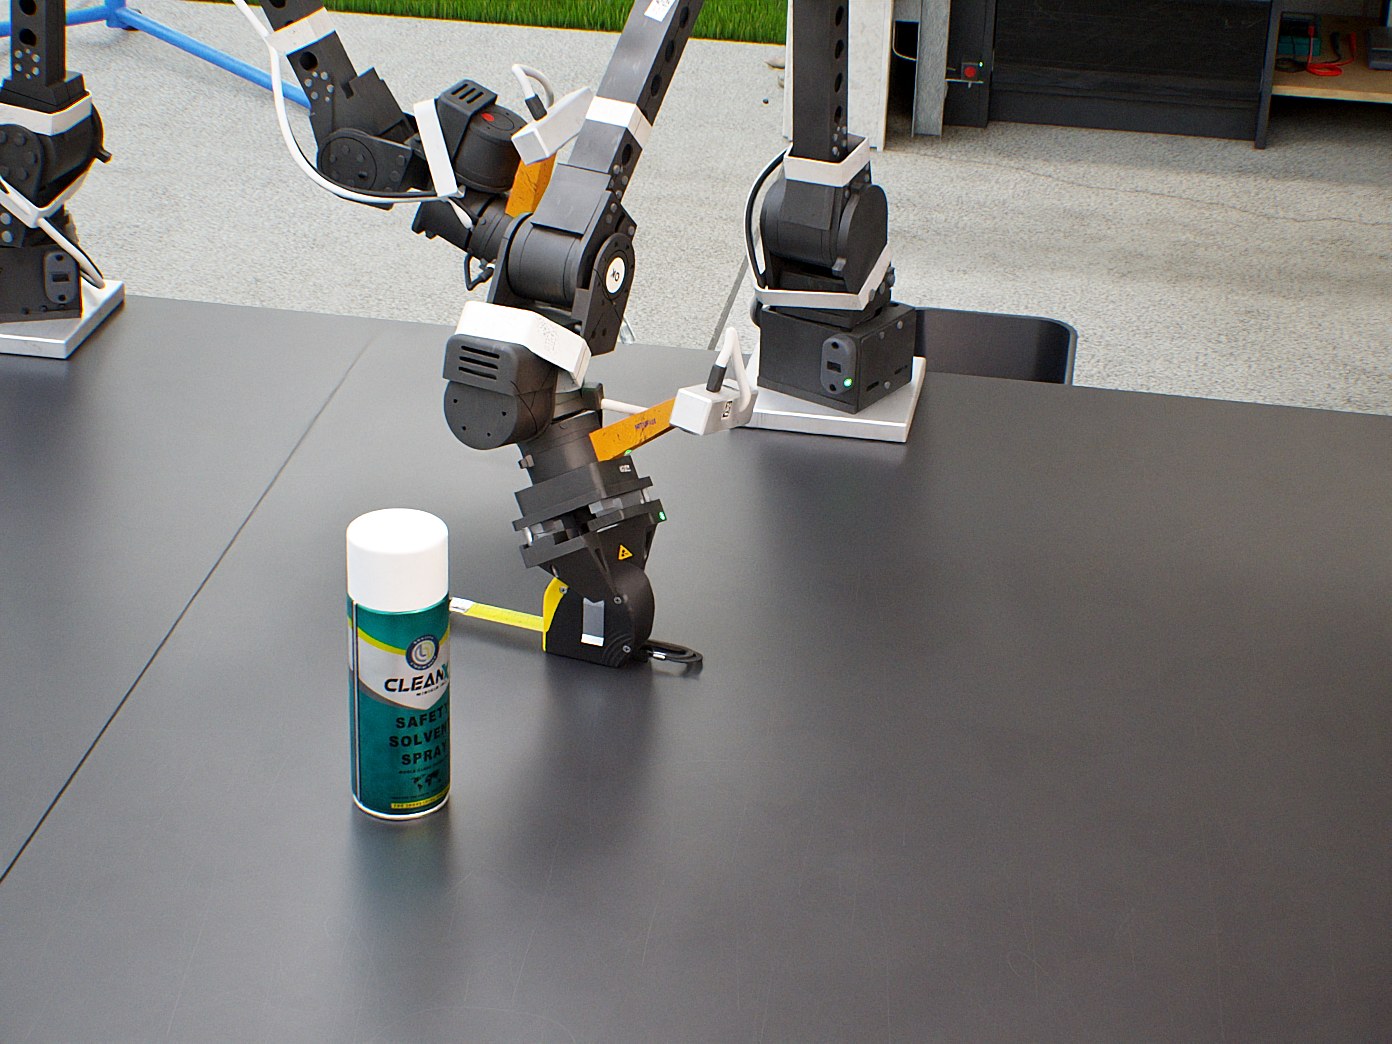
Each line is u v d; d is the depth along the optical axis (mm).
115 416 2386
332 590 2125
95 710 1960
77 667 2011
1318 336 4721
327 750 1922
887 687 2021
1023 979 1713
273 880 1782
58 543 2179
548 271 1978
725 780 1903
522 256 1986
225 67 5713
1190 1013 1687
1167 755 1949
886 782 1907
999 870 1817
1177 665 2062
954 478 2328
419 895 1772
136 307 2597
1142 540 2238
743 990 1694
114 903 1755
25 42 2434
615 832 1843
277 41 2338
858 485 2311
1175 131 5612
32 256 2495
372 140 2334
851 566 2184
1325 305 4844
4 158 2448
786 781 1904
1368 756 1956
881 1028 1665
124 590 2115
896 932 1752
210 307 2602
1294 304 4843
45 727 1938
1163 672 2052
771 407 2400
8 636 2048
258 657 2032
